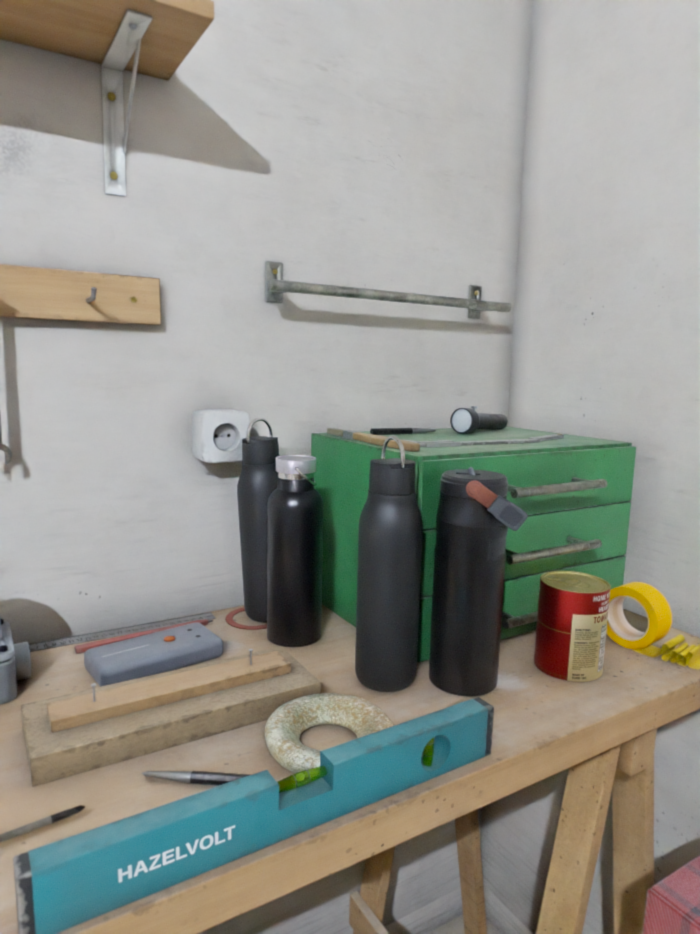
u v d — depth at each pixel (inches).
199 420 34.26
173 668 29.33
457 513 26.82
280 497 31.44
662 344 36.96
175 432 35.04
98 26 26.98
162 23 26.63
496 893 52.21
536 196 44.28
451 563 27.19
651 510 38.20
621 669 30.82
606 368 40.29
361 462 33.39
